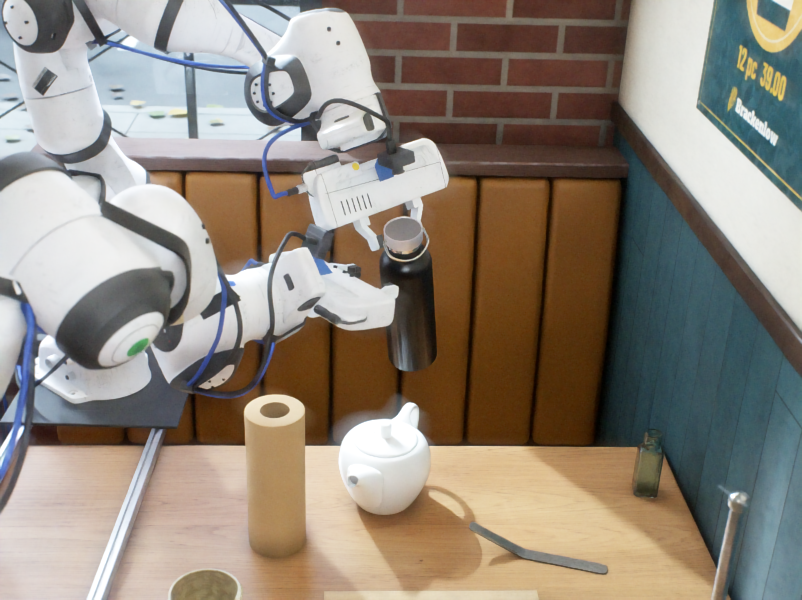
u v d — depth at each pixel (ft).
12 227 3.027
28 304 3.031
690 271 5.608
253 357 7.136
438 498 5.521
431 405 7.344
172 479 5.591
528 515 5.422
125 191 3.369
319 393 7.266
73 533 5.182
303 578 4.948
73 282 2.974
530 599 4.860
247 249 6.862
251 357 7.133
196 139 6.986
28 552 5.051
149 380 6.288
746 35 4.827
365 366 7.199
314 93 4.605
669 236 5.974
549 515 5.428
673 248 5.899
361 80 4.573
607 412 7.320
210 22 4.985
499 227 6.896
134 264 3.080
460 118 7.137
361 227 4.637
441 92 7.052
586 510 5.475
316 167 4.571
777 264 4.493
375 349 7.151
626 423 6.831
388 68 6.965
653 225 6.283
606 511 5.474
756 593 4.690
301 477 4.957
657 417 6.164
